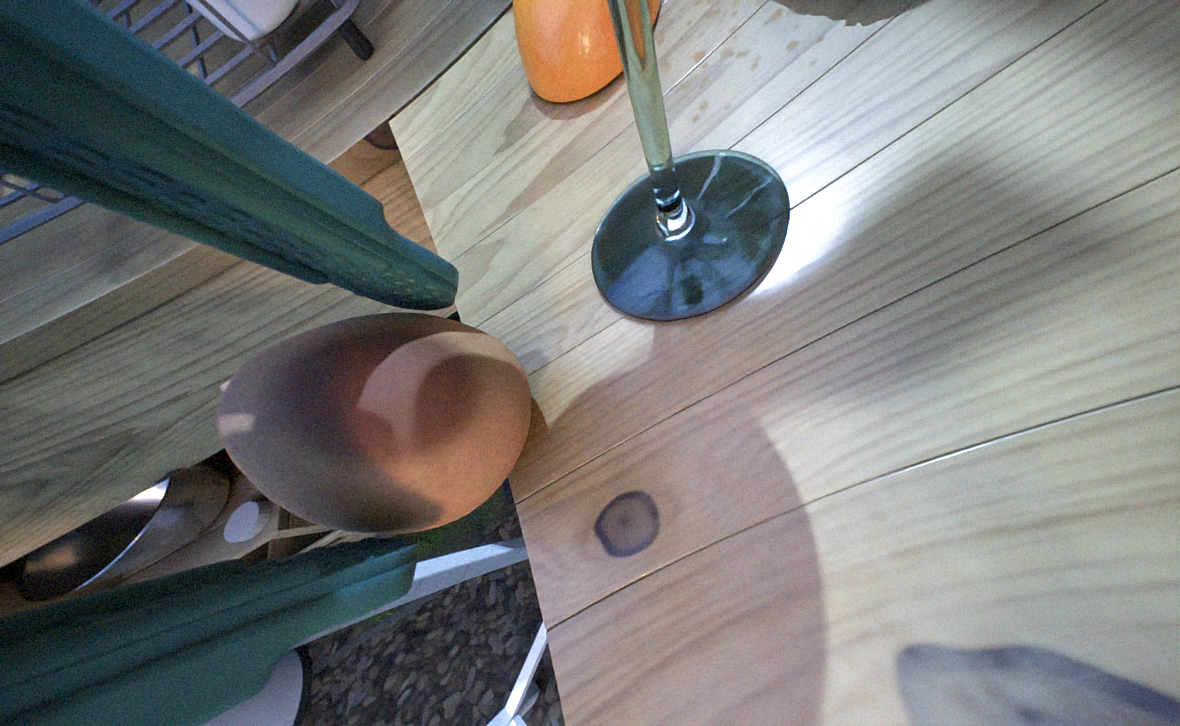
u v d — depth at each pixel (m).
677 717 0.104
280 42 0.344
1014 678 0.089
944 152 0.125
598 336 0.150
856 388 0.111
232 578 0.082
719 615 0.106
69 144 0.071
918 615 0.094
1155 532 0.090
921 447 0.103
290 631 0.074
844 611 0.098
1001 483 0.097
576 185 0.183
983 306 0.108
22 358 0.327
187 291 0.321
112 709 0.060
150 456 0.453
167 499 0.831
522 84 0.222
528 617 1.012
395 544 0.096
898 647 0.094
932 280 0.114
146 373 0.368
